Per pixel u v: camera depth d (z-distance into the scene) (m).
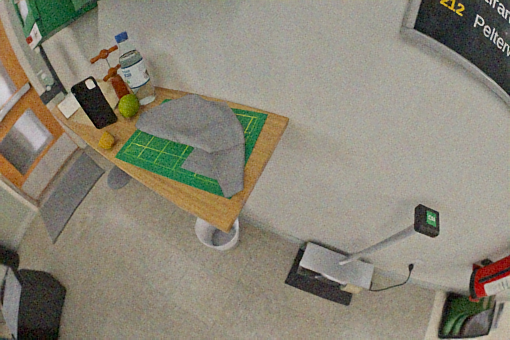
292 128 0.436
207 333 0.793
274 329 0.798
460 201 0.290
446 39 0.130
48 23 0.233
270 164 0.593
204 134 0.361
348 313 0.798
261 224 1.106
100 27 0.421
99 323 0.749
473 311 0.389
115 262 1.027
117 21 0.380
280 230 1.047
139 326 0.786
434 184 0.317
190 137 0.365
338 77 0.288
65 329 0.642
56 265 0.948
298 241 1.049
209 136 0.357
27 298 0.470
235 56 0.352
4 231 0.808
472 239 0.323
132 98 0.426
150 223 1.203
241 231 1.155
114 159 0.373
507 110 0.104
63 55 0.697
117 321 0.784
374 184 0.431
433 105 0.217
